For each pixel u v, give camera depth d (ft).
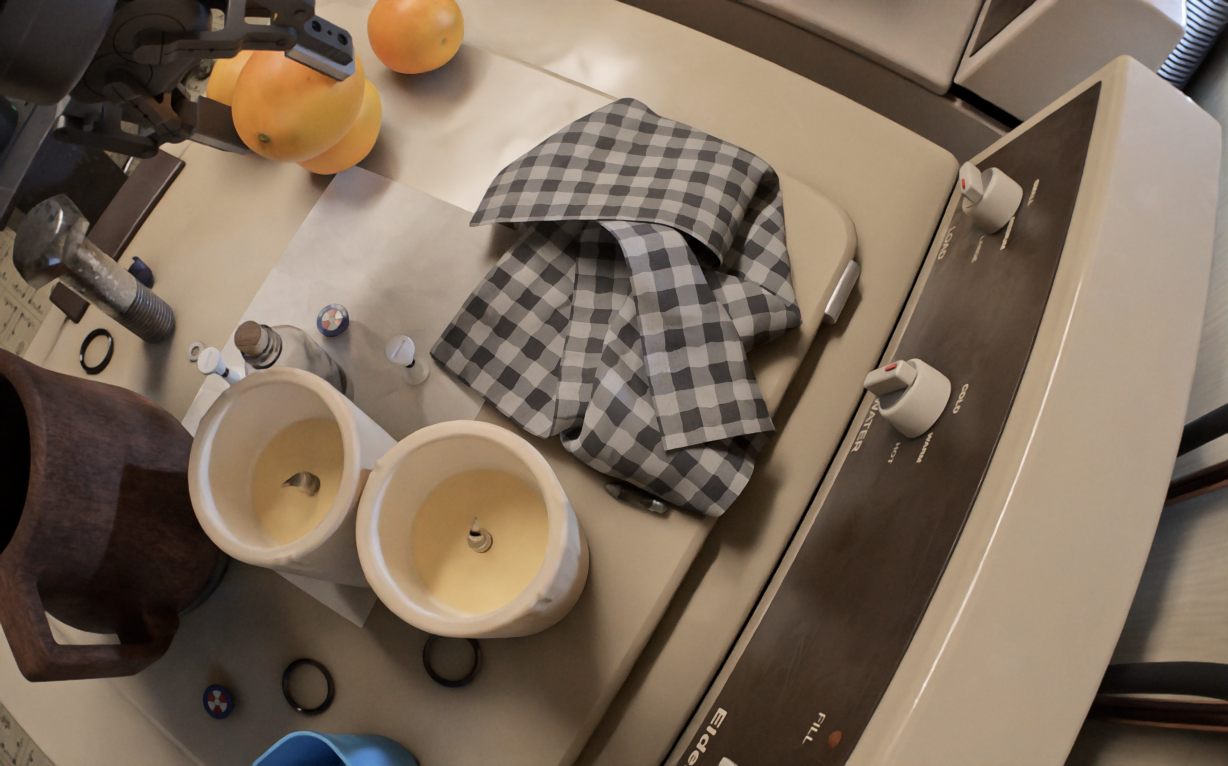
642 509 1.333
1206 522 1.213
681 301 1.263
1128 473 0.836
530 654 1.277
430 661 1.279
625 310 1.327
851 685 0.910
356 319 1.444
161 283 1.494
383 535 0.965
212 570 1.243
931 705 0.783
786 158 1.573
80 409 0.920
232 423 1.005
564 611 1.220
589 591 1.301
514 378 1.360
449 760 1.234
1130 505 0.825
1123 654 1.309
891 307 1.479
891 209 1.535
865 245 1.515
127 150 0.977
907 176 1.556
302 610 1.308
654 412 1.267
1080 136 1.057
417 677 1.273
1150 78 1.001
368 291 1.458
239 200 1.535
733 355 1.284
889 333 1.471
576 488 1.346
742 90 1.624
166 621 1.096
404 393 1.402
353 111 1.079
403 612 0.892
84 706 1.327
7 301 5.054
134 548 1.008
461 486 1.079
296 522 1.073
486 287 1.388
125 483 0.979
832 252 1.441
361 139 1.416
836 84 1.871
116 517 0.957
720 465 1.262
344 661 1.283
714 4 1.832
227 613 1.310
